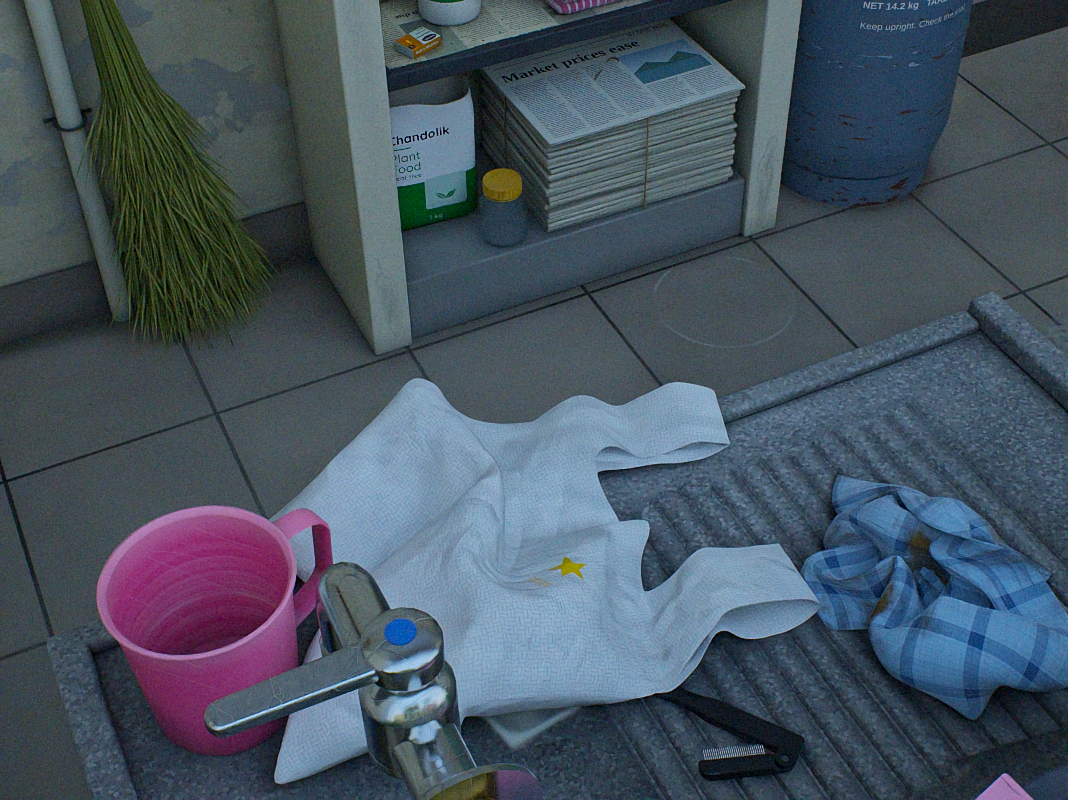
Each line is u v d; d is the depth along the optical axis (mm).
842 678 944
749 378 2169
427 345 2235
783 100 2254
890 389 1135
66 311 2266
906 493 1006
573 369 2190
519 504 1043
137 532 890
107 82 1960
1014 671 892
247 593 946
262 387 2174
